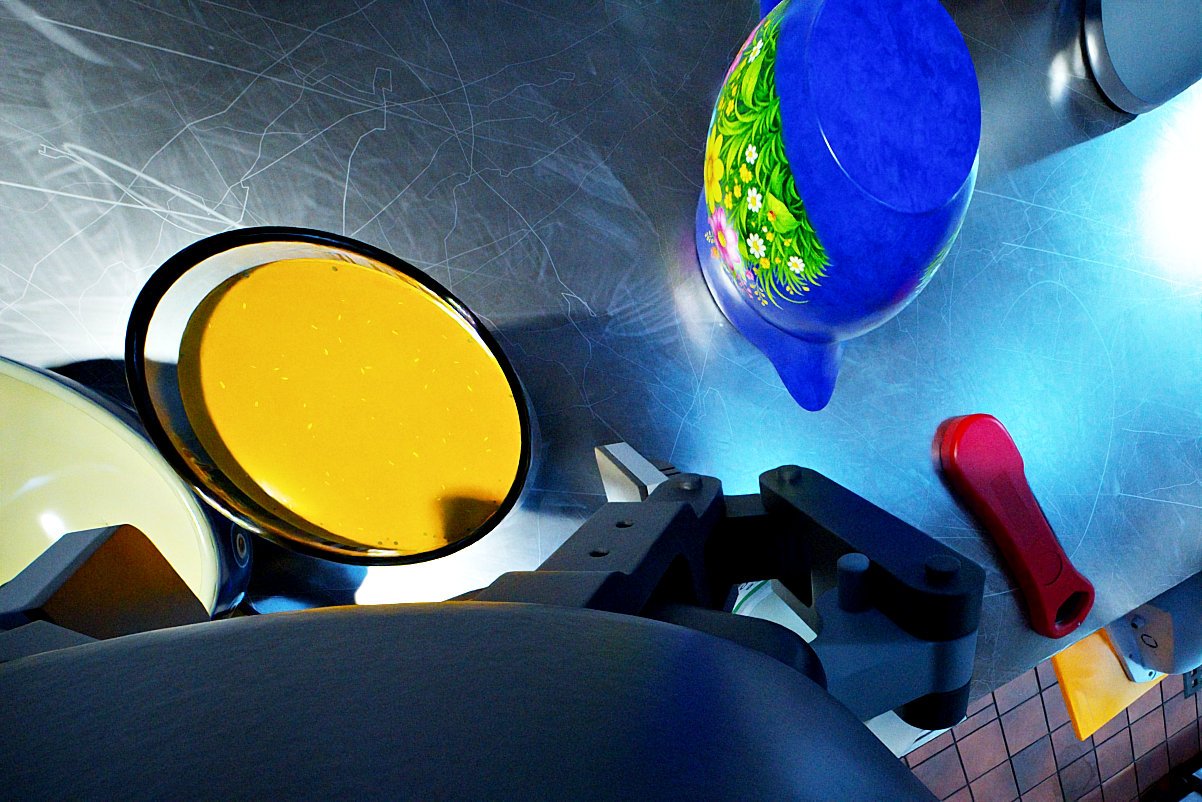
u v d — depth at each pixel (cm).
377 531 16.3
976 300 32.8
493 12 21.7
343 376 15.1
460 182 22.7
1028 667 42.6
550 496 27.0
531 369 25.3
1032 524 37.1
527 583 5.9
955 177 18.5
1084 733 75.7
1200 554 46.8
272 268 14.0
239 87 19.7
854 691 7.2
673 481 10.7
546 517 27.1
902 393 32.6
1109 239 35.2
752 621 6.9
